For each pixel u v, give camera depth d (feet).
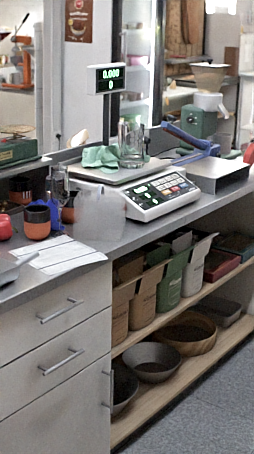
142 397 8.159
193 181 7.919
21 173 7.521
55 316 5.513
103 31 14.850
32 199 7.518
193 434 7.928
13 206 7.224
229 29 21.321
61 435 6.222
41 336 5.640
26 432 5.745
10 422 5.525
